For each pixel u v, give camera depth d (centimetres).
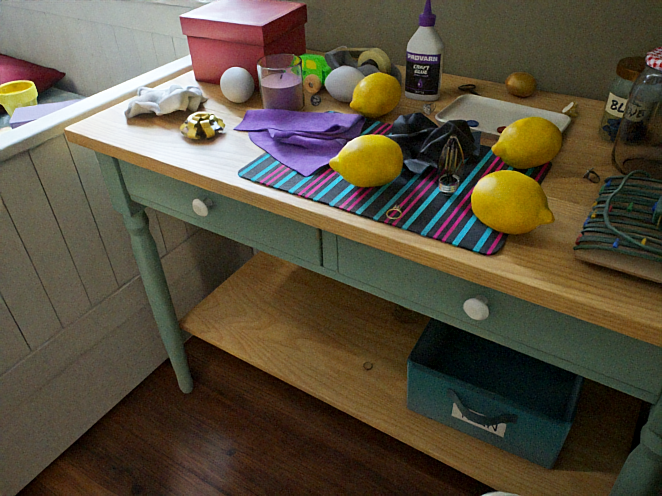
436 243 68.6
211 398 144.0
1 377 109.1
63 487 125.8
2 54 173.2
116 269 126.4
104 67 164.7
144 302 136.5
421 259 69.0
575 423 109.5
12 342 109.4
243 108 103.6
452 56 112.5
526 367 120.3
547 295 61.6
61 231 111.3
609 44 96.1
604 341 65.0
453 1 106.6
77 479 127.3
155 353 146.7
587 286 61.4
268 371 123.9
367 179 75.2
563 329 67.3
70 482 126.7
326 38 126.5
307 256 86.7
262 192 79.6
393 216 73.0
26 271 107.3
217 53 109.1
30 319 111.3
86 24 158.5
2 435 114.0
